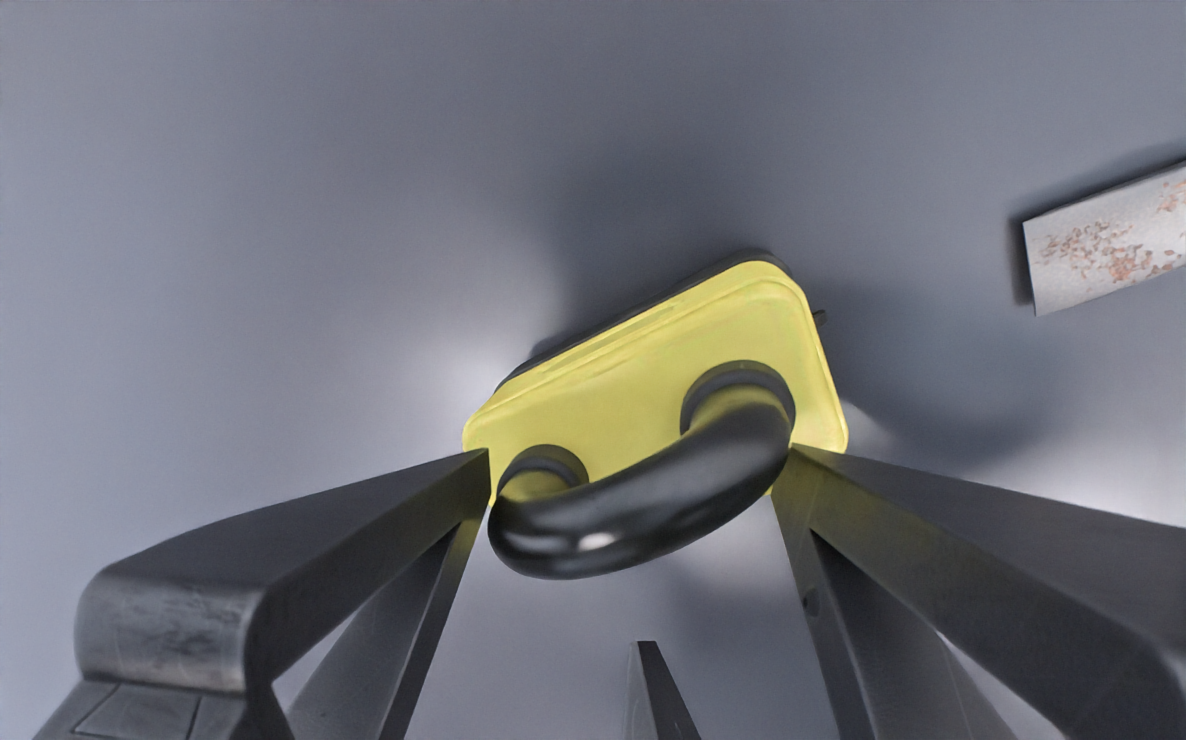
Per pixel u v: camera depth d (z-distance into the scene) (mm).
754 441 87
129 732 59
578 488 95
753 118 138
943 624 62
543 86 149
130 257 208
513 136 155
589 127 149
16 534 296
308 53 163
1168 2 112
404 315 185
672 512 86
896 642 82
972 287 138
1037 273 129
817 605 92
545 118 151
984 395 146
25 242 220
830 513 88
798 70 132
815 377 107
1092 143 122
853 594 87
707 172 145
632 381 117
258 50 166
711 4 132
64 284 222
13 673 354
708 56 136
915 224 137
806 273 147
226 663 59
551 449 124
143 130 187
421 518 94
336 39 159
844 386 154
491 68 150
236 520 81
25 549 299
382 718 92
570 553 93
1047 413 143
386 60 157
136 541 269
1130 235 120
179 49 173
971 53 123
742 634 192
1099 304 132
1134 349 133
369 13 154
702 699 207
